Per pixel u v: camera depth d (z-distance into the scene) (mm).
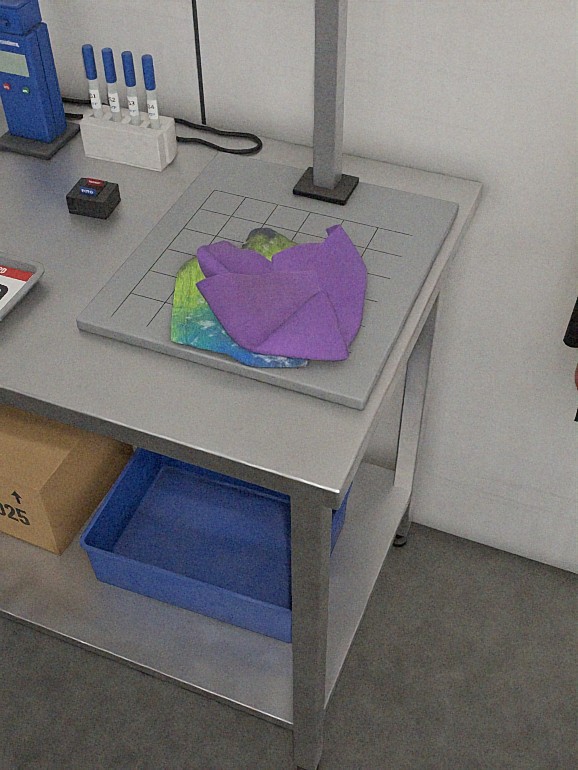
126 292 1195
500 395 1686
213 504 1823
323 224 1295
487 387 1685
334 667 1584
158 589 1639
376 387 1098
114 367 1125
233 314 1130
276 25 1362
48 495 1636
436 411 1777
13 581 1707
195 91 1495
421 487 1948
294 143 1489
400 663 1805
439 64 1306
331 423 1059
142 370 1121
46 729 1717
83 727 1720
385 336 1134
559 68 1245
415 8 1265
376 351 1115
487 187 1409
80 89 1582
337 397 1072
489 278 1521
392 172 1418
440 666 1800
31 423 1710
